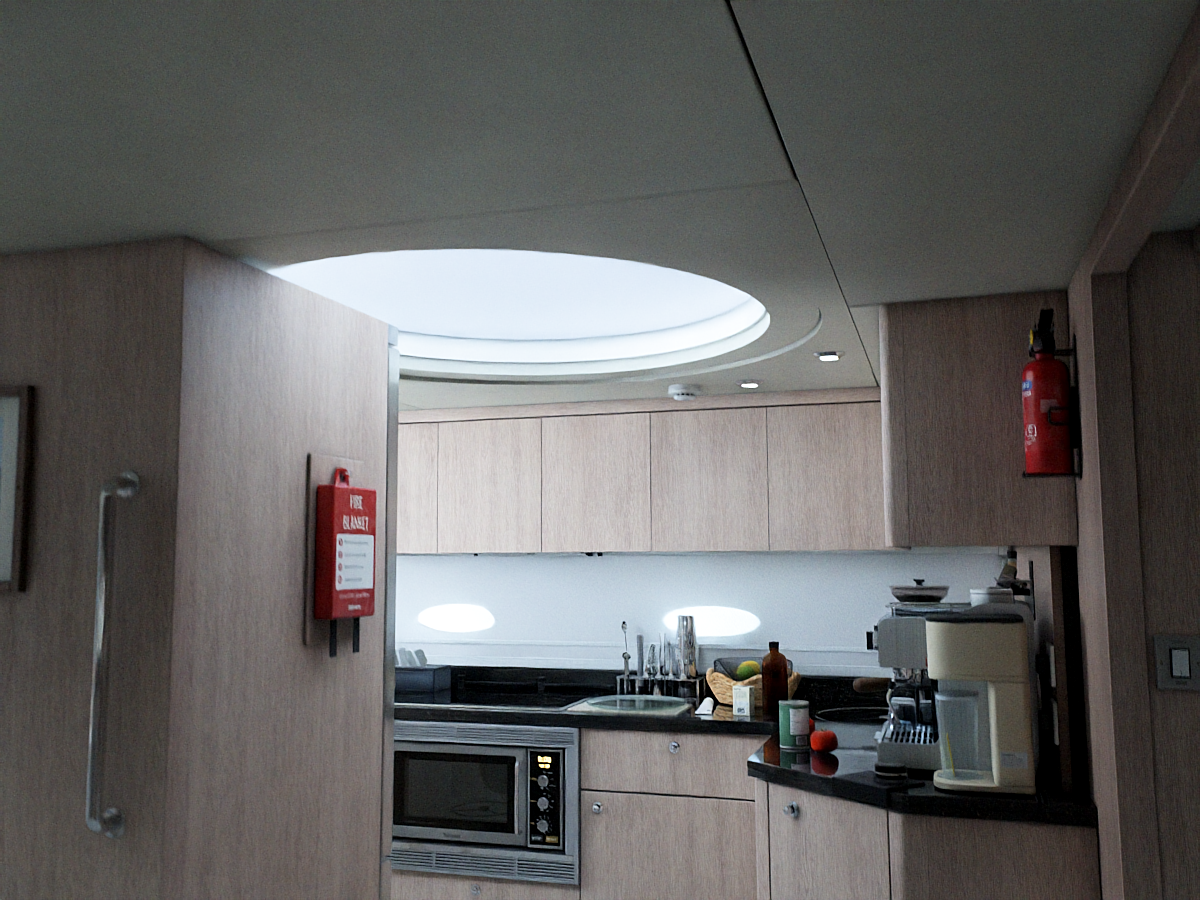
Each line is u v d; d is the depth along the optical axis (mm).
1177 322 1846
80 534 1865
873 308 2414
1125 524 1837
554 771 3351
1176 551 1816
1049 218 1786
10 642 1888
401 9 1098
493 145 1454
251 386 2019
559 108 1337
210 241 1889
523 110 1342
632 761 3281
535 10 1101
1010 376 2275
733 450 3634
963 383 2301
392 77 1251
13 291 1955
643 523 3705
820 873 2382
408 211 1727
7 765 1866
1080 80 1274
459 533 3908
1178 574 1812
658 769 3255
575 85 1273
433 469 3962
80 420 1886
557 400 3782
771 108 1343
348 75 1246
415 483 3979
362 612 2274
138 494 1837
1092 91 1304
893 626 2437
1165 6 1109
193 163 1521
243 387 1996
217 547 1911
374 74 1243
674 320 3073
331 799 2234
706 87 1280
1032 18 1127
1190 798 1780
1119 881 1850
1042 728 2262
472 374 3315
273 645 2059
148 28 1140
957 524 2280
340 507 2205
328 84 1269
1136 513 1834
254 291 2039
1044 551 2386
